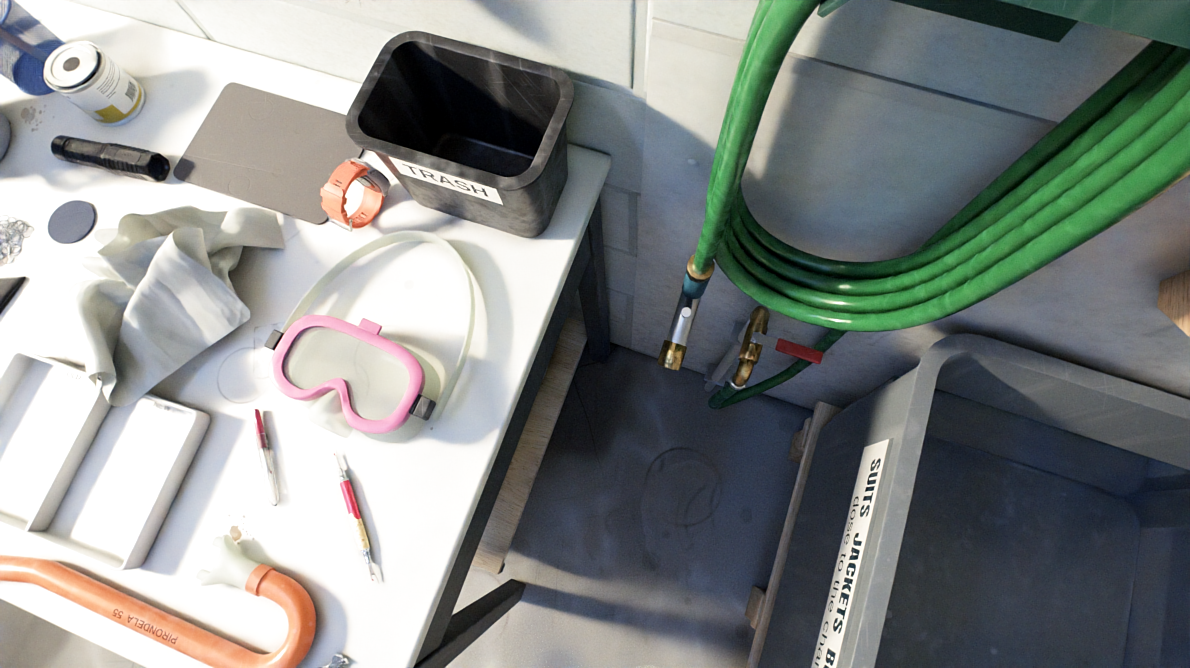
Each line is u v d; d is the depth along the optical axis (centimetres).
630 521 148.1
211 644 58.3
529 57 62.9
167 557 62.9
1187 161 32.1
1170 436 82.4
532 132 69.5
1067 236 41.4
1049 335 78.2
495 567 125.4
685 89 58.9
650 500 149.2
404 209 73.2
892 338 96.1
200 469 65.3
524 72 60.4
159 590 62.0
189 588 62.0
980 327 82.7
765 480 149.5
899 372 108.6
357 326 63.7
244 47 81.2
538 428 133.0
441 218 72.6
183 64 80.6
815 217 71.8
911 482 75.5
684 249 92.2
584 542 147.1
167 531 63.6
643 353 158.4
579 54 59.8
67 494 64.7
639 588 143.7
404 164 61.4
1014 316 76.9
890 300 65.4
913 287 63.1
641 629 141.2
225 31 79.0
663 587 143.6
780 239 79.4
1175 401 76.9
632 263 105.2
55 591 60.1
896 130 54.2
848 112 54.2
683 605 142.3
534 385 81.8
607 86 63.2
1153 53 37.0
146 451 65.7
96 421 66.0
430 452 64.9
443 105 70.6
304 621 58.5
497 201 62.4
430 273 70.7
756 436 152.5
